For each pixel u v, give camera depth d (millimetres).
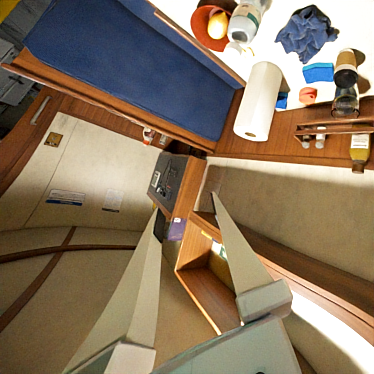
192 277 699
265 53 490
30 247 827
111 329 64
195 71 970
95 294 657
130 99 723
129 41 683
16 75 2230
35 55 492
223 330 443
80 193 1148
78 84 593
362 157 459
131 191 1461
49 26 508
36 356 482
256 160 846
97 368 54
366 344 346
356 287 332
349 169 525
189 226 767
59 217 1057
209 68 1004
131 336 64
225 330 444
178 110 917
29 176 953
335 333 387
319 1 292
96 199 1238
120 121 1357
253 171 839
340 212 503
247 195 815
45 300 602
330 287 317
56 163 1035
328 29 343
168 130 923
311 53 395
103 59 619
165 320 641
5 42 2057
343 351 367
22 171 935
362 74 444
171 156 1353
